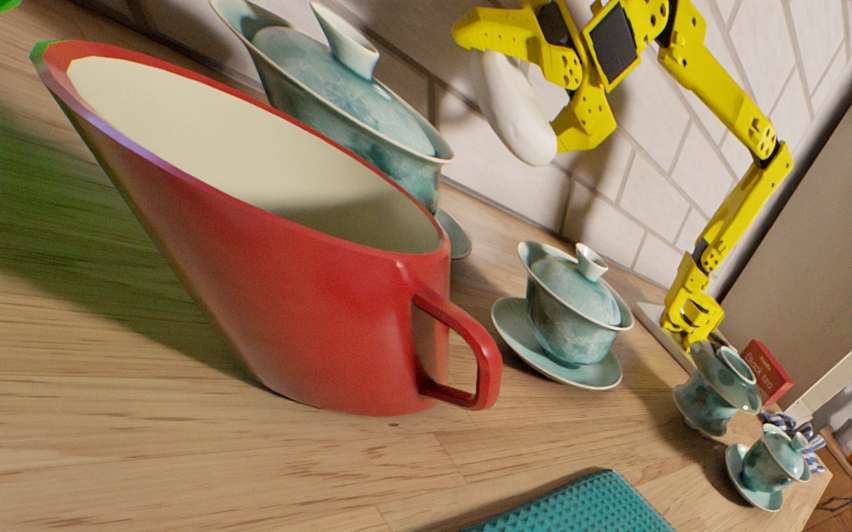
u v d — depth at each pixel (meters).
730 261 0.679
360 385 0.134
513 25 0.206
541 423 0.221
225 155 0.105
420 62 0.243
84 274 0.115
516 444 0.198
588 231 0.430
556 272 0.202
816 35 0.403
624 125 0.356
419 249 0.141
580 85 0.237
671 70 0.241
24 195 0.115
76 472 0.092
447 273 0.130
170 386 0.114
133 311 0.118
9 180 0.115
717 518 0.304
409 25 0.227
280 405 0.131
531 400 0.226
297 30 0.166
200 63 0.196
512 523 0.158
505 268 0.295
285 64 0.148
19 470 0.087
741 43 0.360
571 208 0.393
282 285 0.097
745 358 0.617
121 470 0.097
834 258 0.600
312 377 0.125
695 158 0.438
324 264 0.097
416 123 0.188
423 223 0.132
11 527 0.082
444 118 0.272
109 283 0.118
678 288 0.394
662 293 0.594
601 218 0.427
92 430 0.098
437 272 0.123
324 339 0.114
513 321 0.245
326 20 0.148
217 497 0.107
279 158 0.113
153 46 0.181
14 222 0.110
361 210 0.131
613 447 0.258
